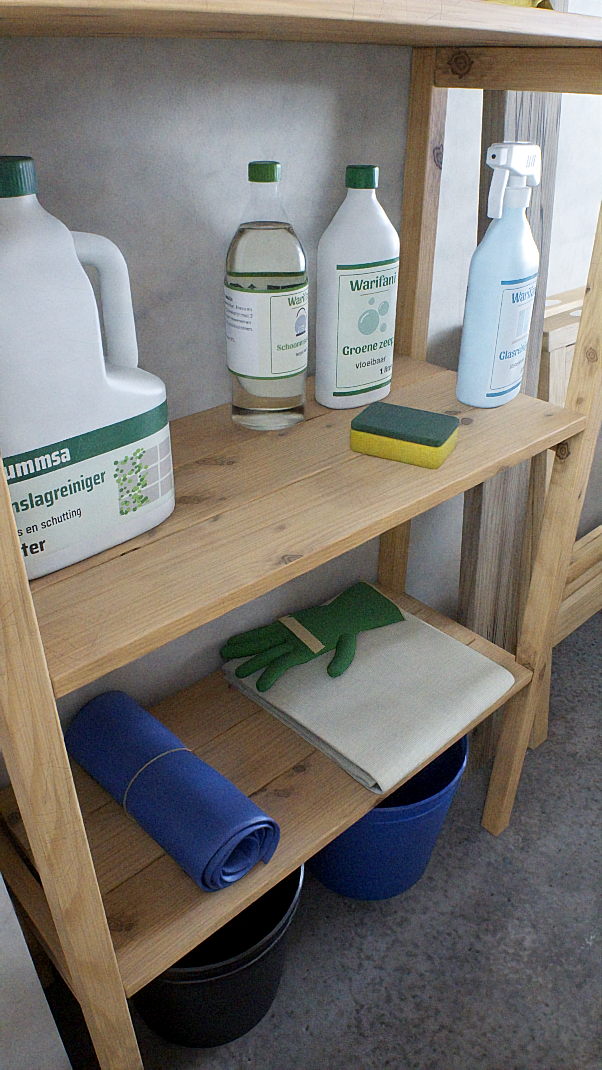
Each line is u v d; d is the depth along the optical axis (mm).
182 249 769
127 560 605
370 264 790
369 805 874
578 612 1375
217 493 699
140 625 536
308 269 892
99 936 626
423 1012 1009
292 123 796
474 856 1217
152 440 605
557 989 1032
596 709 1498
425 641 1084
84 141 659
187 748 939
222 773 906
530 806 1300
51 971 1026
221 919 752
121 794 818
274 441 794
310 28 526
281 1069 947
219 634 1041
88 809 859
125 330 605
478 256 799
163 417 611
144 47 660
